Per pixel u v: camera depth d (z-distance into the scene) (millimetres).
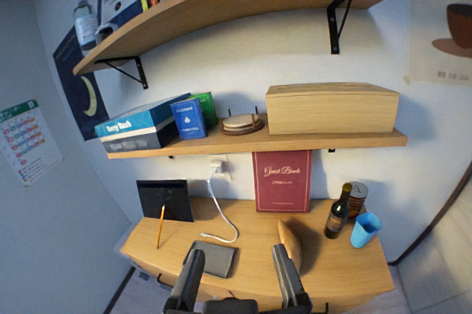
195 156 600
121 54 343
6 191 356
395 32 226
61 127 677
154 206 565
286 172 488
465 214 277
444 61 195
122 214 1115
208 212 610
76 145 784
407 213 482
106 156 777
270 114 289
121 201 1022
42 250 477
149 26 242
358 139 236
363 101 221
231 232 511
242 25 336
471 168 263
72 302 529
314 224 464
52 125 618
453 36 151
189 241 502
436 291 308
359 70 314
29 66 426
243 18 326
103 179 938
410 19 189
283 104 272
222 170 558
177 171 670
